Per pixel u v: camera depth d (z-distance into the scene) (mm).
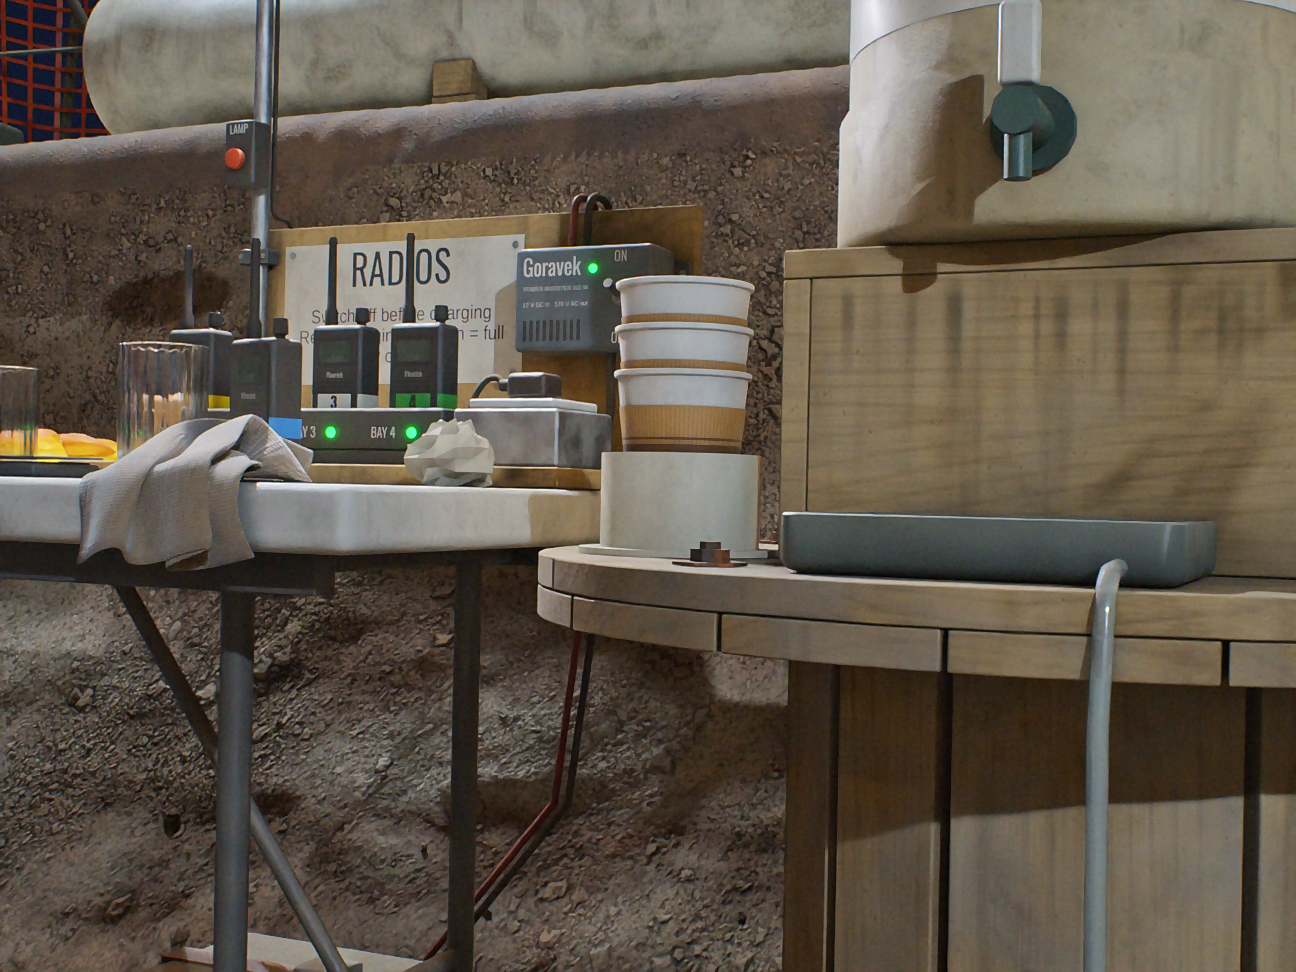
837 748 961
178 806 2246
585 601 880
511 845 2065
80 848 2266
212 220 2580
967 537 757
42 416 2727
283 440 1177
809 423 965
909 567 769
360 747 2179
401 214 2423
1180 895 854
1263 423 858
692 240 1523
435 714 2175
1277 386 856
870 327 950
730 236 2202
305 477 1138
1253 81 876
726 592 782
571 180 2311
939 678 895
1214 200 869
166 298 2592
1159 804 854
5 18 4546
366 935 2022
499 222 1611
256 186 1693
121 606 2475
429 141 2413
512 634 2197
